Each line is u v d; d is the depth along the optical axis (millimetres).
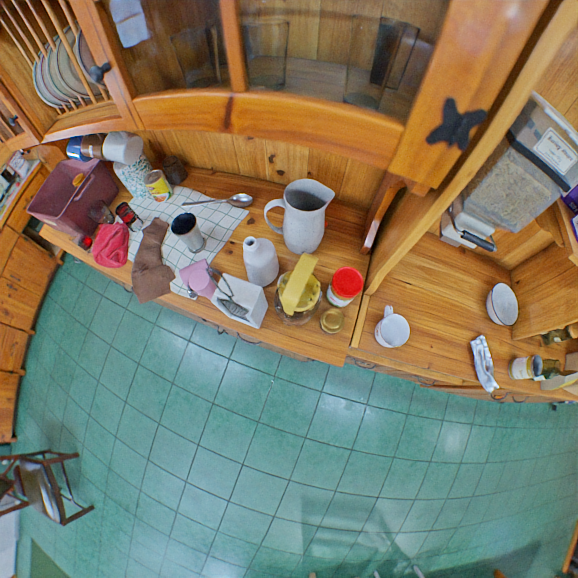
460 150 190
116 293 1555
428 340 589
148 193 747
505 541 665
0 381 869
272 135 249
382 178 604
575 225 240
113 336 1434
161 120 258
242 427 1265
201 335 1466
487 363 547
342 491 1111
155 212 733
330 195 521
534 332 482
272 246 539
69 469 970
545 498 755
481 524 840
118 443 1150
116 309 1509
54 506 528
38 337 1369
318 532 988
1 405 825
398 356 575
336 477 1151
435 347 582
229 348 1442
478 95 127
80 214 608
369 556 870
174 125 264
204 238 687
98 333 1434
